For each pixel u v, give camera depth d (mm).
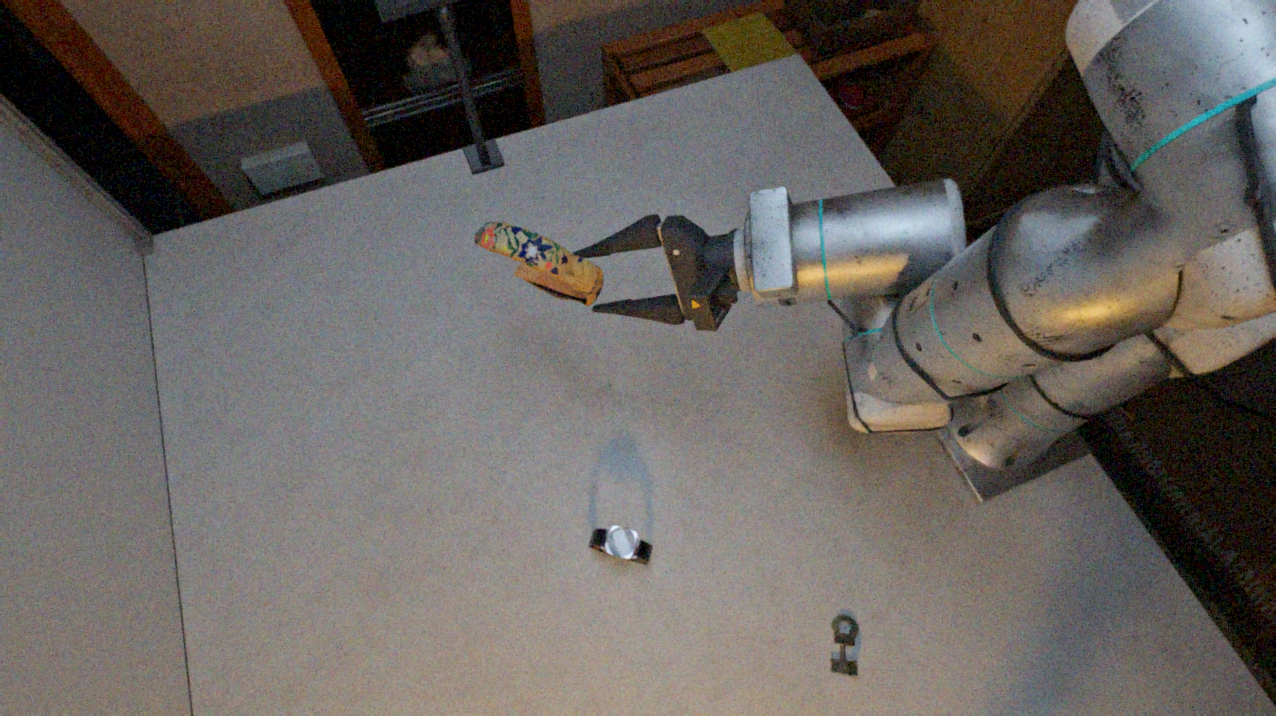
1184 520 1626
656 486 915
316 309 1025
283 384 969
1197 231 297
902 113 1811
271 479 907
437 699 795
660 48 1509
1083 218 370
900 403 607
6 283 736
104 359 863
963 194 1706
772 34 1528
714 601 850
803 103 1239
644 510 900
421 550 870
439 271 1060
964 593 861
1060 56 1326
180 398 956
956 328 462
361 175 1600
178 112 1291
